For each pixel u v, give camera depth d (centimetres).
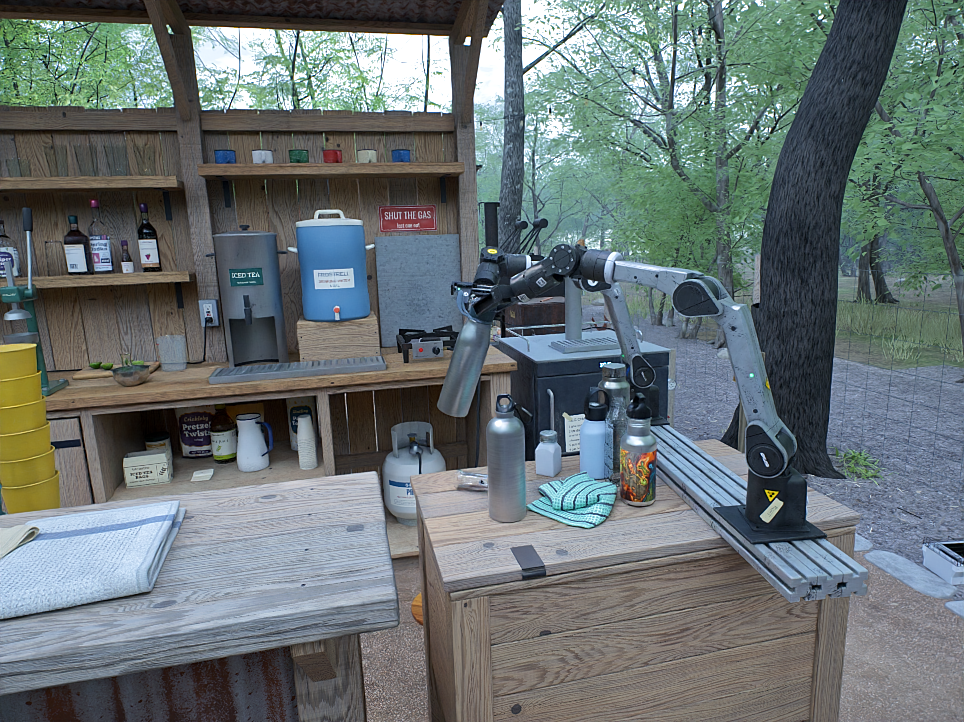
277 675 90.4
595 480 133.5
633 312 1101.9
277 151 280.2
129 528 76.6
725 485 120.7
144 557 68.7
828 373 362.4
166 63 237.8
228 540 77.3
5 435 105.6
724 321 100.3
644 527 113.3
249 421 257.6
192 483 250.3
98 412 227.6
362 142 288.0
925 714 182.1
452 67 285.9
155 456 248.1
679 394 547.2
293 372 242.9
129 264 262.1
